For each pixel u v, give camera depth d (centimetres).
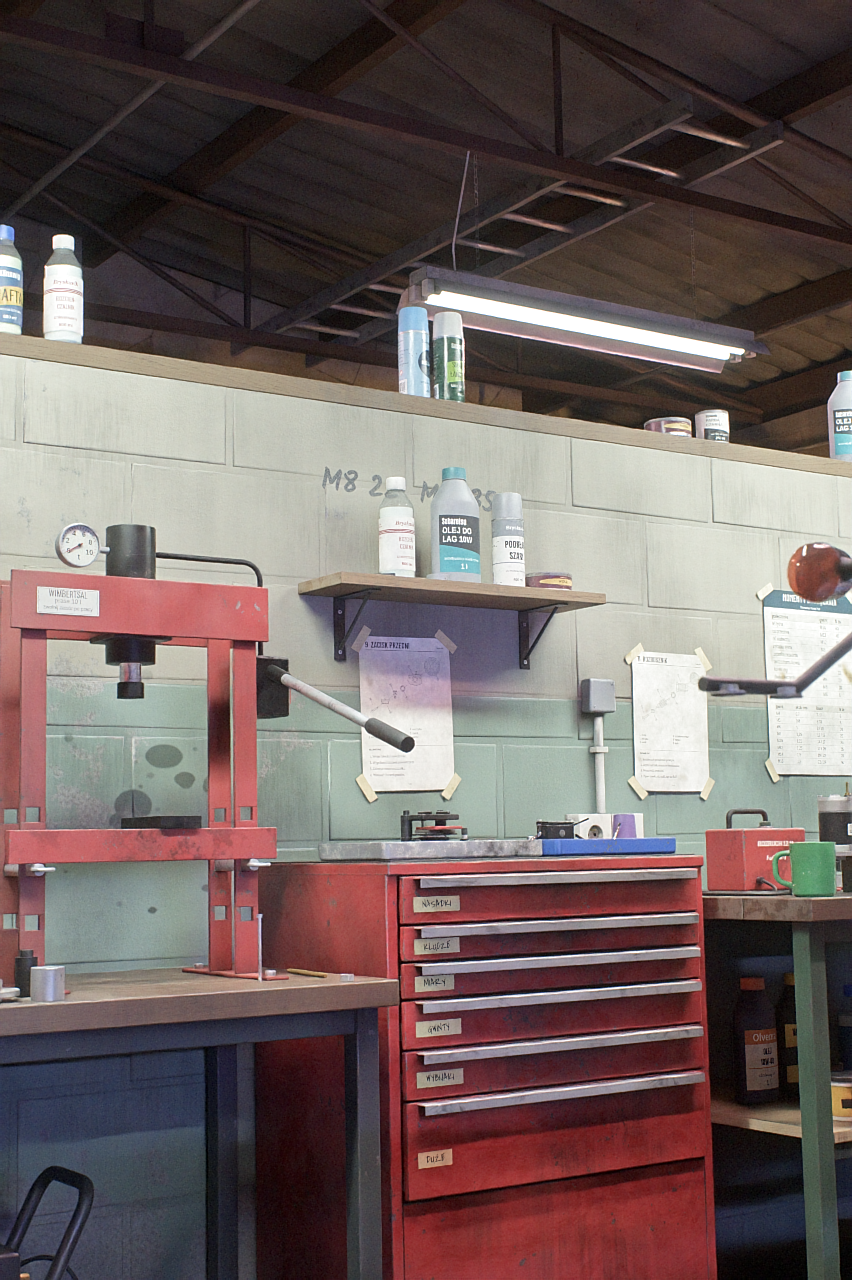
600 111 612.6
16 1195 286.1
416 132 493.0
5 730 270.1
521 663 355.5
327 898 293.9
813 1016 300.7
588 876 297.5
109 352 312.4
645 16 557.4
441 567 336.0
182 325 671.1
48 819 296.3
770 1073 336.5
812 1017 300.7
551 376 870.2
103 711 304.1
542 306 500.9
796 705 397.7
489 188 679.1
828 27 550.1
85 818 300.0
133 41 451.4
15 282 306.2
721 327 548.7
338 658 331.3
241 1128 309.7
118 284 774.1
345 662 332.7
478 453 356.0
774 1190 378.2
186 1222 301.9
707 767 380.6
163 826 270.3
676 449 386.7
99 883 300.1
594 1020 297.7
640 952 301.9
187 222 740.0
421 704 340.7
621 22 556.9
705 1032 312.8
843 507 414.7
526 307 496.0
